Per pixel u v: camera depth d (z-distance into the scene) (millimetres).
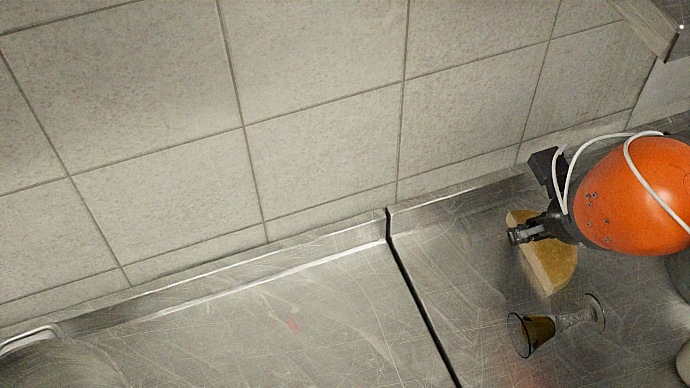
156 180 811
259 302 993
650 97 1045
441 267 1019
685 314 963
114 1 611
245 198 898
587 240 819
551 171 927
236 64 717
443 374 922
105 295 941
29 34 606
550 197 944
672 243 687
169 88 710
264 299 996
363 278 1011
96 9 610
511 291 992
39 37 612
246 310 986
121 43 647
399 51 786
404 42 778
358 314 978
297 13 693
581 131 1062
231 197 886
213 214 900
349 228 994
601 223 742
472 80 873
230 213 911
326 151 881
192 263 971
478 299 986
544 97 957
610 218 720
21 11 586
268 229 971
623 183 694
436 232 1055
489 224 1061
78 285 917
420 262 1025
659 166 683
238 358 943
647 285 991
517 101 942
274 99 776
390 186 995
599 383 908
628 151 719
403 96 850
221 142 800
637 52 951
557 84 944
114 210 826
